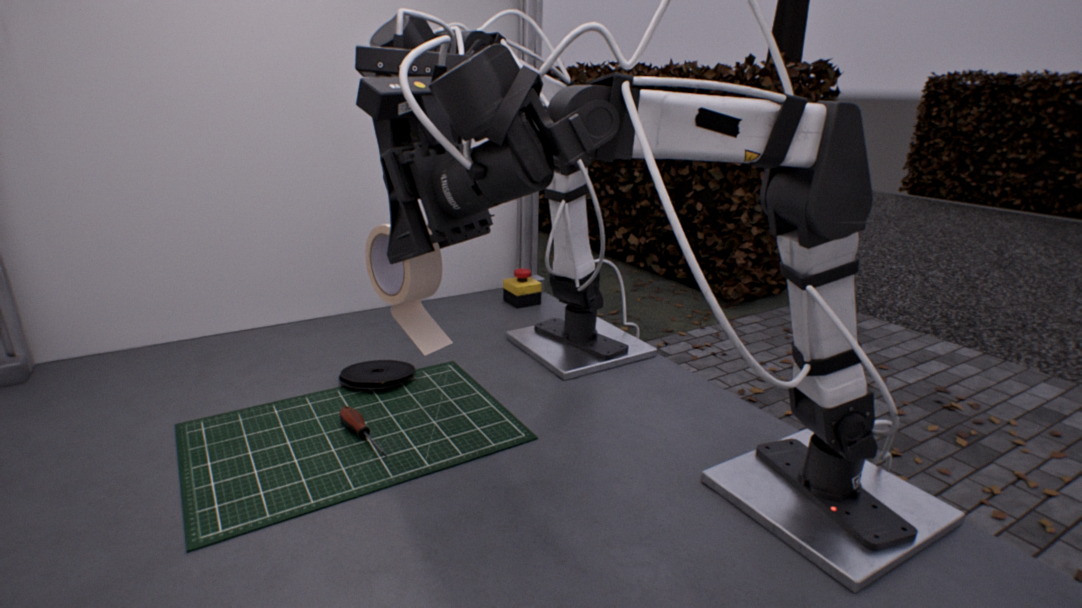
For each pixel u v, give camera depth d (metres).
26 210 0.997
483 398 0.978
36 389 0.984
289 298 1.262
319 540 0.672
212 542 0.662
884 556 0.644
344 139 1.218
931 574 0.643
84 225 1.043
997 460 2.386
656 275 4.669
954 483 2.242
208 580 0.616
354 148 1.234
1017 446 2.489
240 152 1.130
